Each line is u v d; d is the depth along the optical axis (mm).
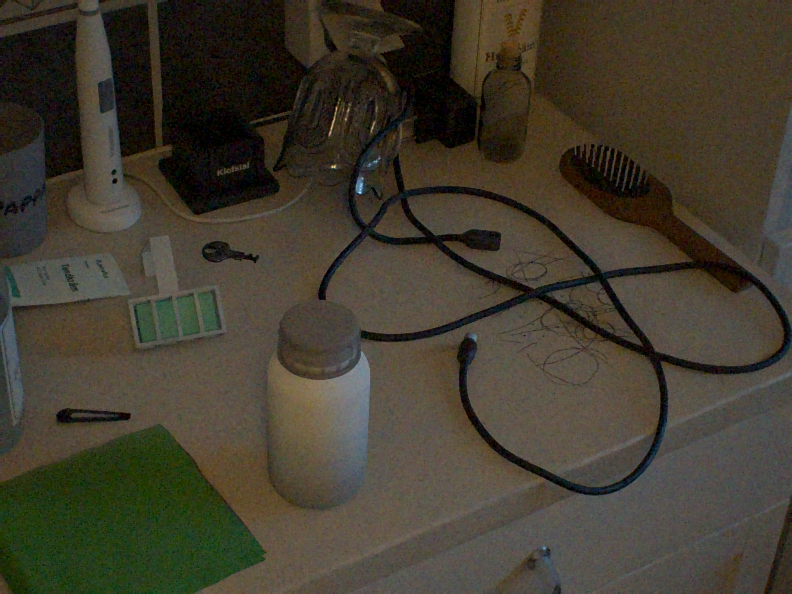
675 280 1173
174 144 1234
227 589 921
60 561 926
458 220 1223
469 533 993
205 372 1072
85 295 1122
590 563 1129
